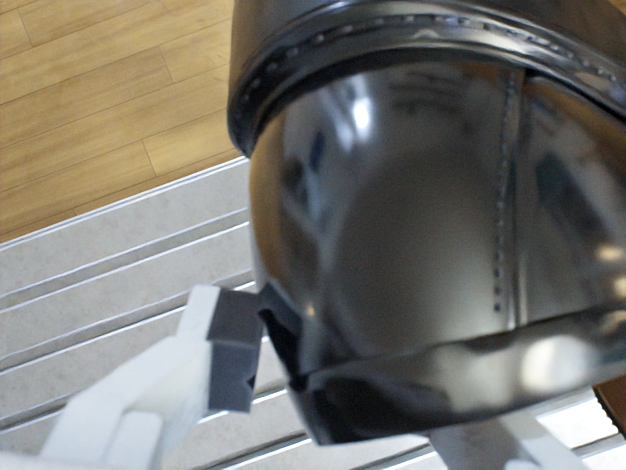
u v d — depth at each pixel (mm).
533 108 95
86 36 1103
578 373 84
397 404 80
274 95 104
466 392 79
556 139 94
